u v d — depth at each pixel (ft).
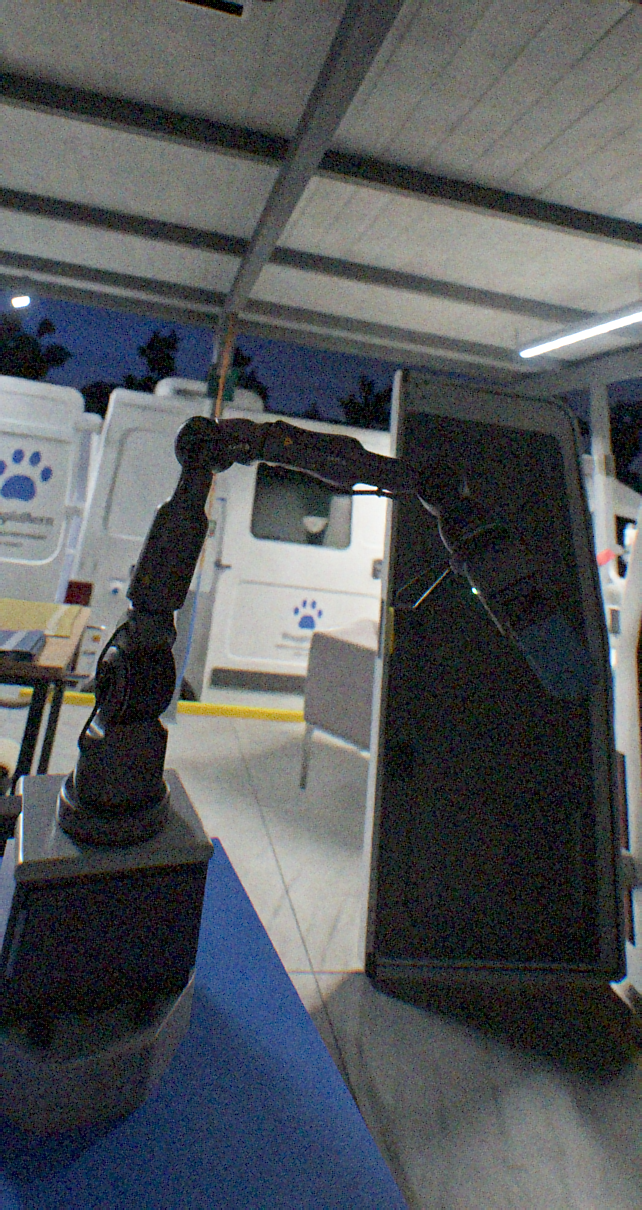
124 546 12.193
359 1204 1.443
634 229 8.653
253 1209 1.403
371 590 12.591
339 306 14.202
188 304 15.734
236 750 9.630
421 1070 4.522
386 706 5.969
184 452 2.216
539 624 1.367
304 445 2.019
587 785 6.069
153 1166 1.462
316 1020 4.829
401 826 5.651
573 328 11.633
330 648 9.041
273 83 6.836
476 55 6.009
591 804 6.024
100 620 11.718
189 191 9.648
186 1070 1.712
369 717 8.340
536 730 6.164
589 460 7.377
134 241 12.016
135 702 2.017
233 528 12.424
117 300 15.720
